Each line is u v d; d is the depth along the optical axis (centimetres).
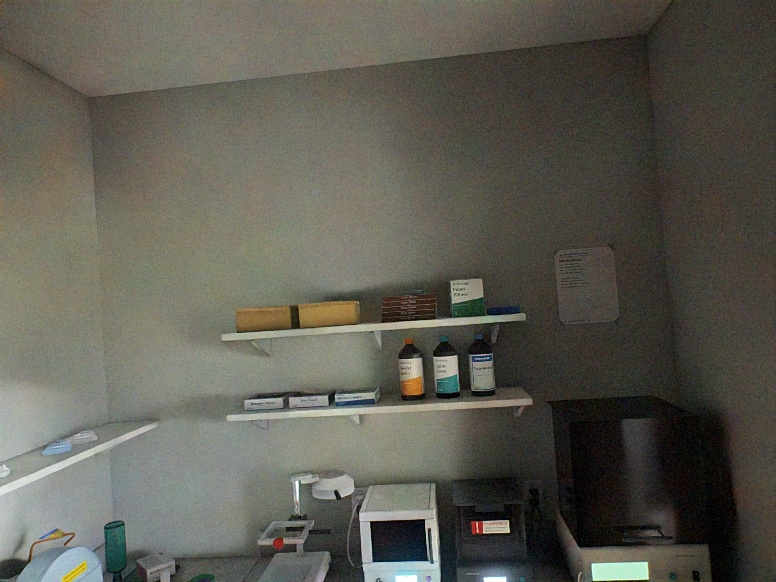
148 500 213.5
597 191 199.9
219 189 213.3
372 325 181.3
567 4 174.6
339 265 208.2
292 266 209.9
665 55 184.9
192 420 212.5
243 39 182.0
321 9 167.2
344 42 189.0
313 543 205.3
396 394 202.6
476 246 203.6
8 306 170.4
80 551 153.5
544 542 197.4
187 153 214.8
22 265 177.4
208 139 214.1
